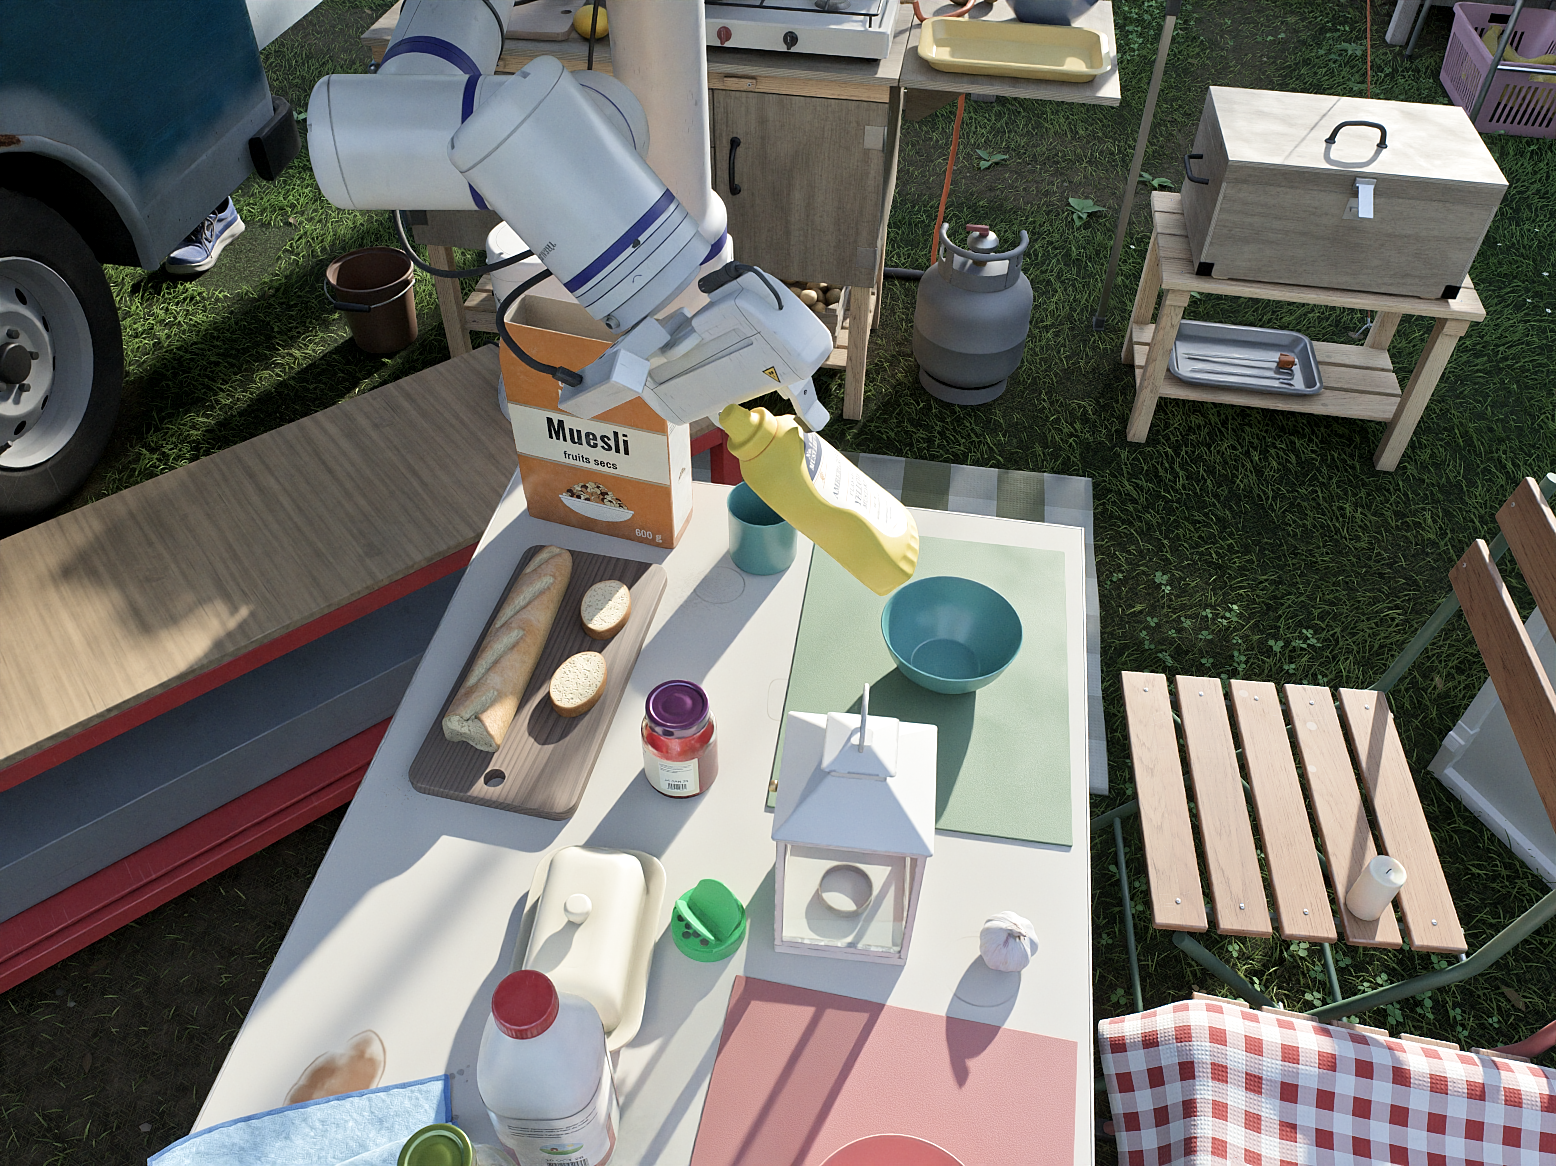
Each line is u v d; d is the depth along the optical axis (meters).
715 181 2.312
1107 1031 1.247
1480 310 2.283
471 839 1.110
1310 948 1.794
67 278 2.348
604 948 0.970
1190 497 2.519
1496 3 4.197
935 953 1.035
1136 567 2.369
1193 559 2.382
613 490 1.344
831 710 1.219
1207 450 2.605
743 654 1.274
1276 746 1.499
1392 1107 1.156
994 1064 0.964
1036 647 1.282
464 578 1.349
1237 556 2.395
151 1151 1.566
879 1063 0.963
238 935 1.788
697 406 0.912
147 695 1.479
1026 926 1.012
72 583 1.602
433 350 2.863
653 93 1.446
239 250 3.181
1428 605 2.290
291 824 1.781
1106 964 1.774
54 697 1.463
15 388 2.284
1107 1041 1.239
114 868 1.693
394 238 3.231
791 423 0.872
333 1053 0.966
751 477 0.873
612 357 0.785
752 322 0.788
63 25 2.171
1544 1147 1.133
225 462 1.783
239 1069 0.955
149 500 1.721
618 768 1.168
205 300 3.008
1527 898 1.856
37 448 2.358
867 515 0.898
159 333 2.884
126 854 1.703
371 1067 0.958
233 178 2.788
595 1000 0.946
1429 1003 1.714
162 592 1.592
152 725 1.748
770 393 2.757
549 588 1.267
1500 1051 1.250
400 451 1.805
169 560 1.635
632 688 1.240
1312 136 2.243
